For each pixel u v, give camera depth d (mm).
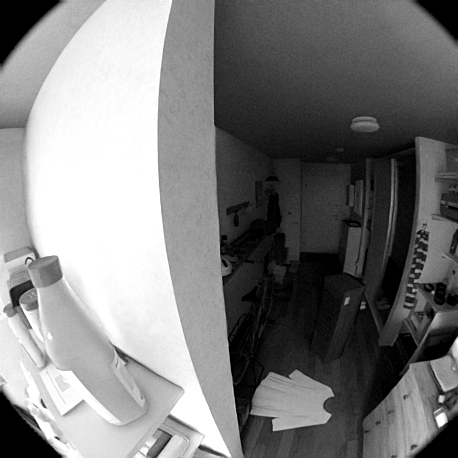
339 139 1801
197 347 235
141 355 283
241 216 2219
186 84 179
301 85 749
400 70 389
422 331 1038
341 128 1395
